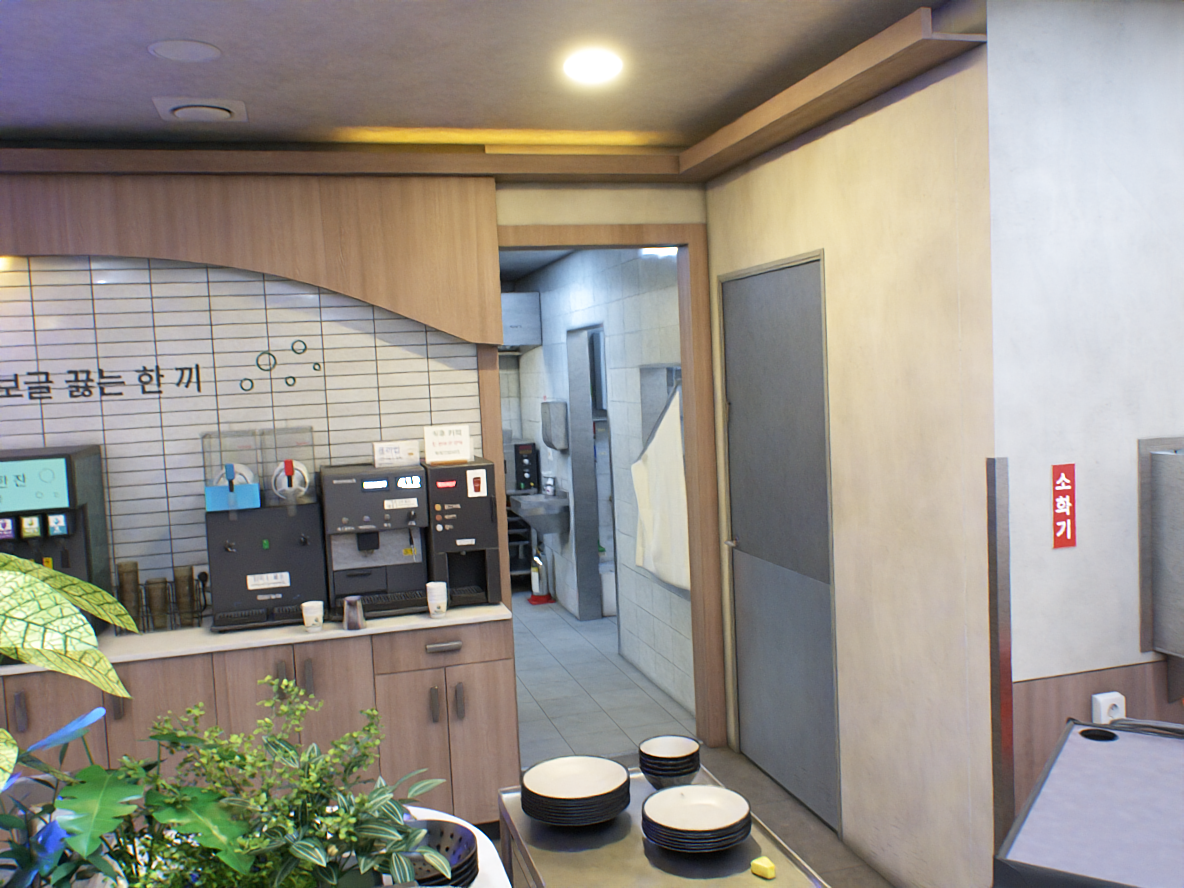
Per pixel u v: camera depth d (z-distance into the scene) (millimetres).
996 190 2783
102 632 3872
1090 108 2848
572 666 6275
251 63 3144
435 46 3067
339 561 3968
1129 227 2906
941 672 3145
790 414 4026
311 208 4089
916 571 3239
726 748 4815
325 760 1400
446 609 3978
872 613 3512
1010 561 2864
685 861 1966
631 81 3542
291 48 3022
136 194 3915
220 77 3270
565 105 3819
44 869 1276
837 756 3811
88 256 4011
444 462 3938
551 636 7012
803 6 2875
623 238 4573
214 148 4117
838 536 3703
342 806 1395
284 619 3809
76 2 2588
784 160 3912
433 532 3910
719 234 4551
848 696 3710
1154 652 3016
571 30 2983
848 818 3770
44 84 3254
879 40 2887
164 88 3360
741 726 4702
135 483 4104
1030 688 2907
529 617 7589
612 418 6310
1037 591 2894
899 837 3440
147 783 1312
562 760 2300
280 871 1330
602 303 6354
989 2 2744
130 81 3266
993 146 2773
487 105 3766
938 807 3208
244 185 4017
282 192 4056
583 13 2846
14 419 3975
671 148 4621
